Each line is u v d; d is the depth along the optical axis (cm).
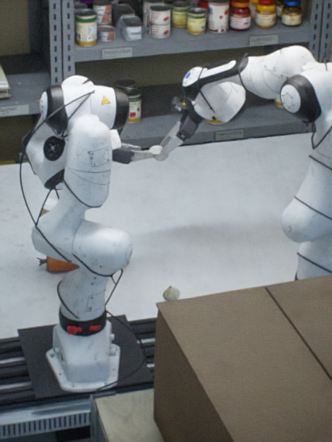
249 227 373.8
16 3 443.7
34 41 450.5
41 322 327.4
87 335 295.8
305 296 162.3
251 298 161.7
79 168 282.0
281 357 150.2
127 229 372.0
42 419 292.4
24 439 372.8
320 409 141.2
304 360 149.6
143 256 358.1
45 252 291.6
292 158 415.9
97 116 286.7
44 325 318.2
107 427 168.3
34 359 305.0
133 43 413.6
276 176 404.0
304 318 157.7
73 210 285.4
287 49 299.1
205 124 439.8
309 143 426.4
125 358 305.8
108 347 298.3
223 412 140.5
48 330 316.2
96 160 281.6
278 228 373.5
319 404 142.0
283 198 390.6
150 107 452.5
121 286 343.6
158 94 463.1
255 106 454.3
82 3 419.2
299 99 287.2
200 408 146.5
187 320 157.0
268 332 154.9
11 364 304.0
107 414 170.8
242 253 360.2
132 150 335.6
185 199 389.3
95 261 286.1
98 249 284.9
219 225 374.7
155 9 416.1
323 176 294.9
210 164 411.2
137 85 471.2
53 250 289.6
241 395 143.3
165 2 440.9
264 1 423.0
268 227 374.0
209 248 362.5
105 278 291.1
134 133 432.5
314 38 427.9
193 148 421.9
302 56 297.0
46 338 313.1
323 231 299.9
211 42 418.9
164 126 438.0
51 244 289.1
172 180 400.7
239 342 152.9
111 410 171.6
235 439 136.3
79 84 290.5
